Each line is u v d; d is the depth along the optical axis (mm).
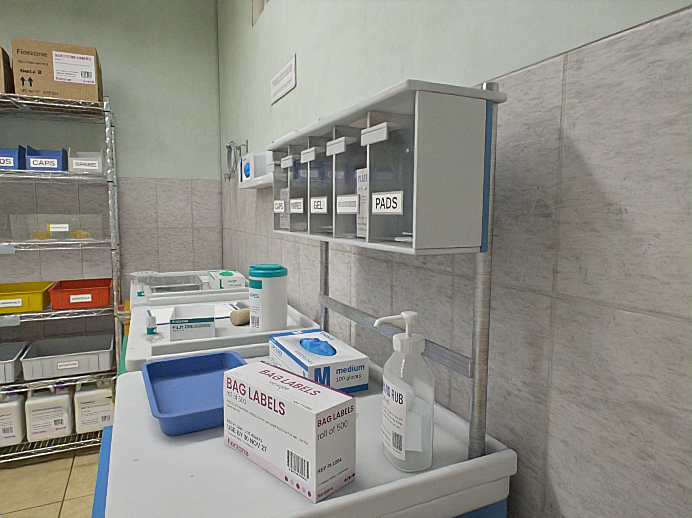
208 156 2809
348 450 564
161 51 2648
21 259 2465
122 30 2557
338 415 546
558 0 558
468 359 604
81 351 2546
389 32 927
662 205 456
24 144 2423
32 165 2087
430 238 529
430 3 796
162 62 2655
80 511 1976
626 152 487
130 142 2627
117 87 2574
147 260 2722
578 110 538
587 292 536
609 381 515
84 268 2591
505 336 660
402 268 914
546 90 579
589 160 527
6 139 2389
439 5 773
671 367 454
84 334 2623
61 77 2121
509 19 632
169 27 2653
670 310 453
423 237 525
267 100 1794
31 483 2178
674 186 445
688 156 433
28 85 2076
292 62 1480
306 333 1027
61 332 2574
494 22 658
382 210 578
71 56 2129
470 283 726
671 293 451
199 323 1158
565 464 574
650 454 476
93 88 2176
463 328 747
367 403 808
